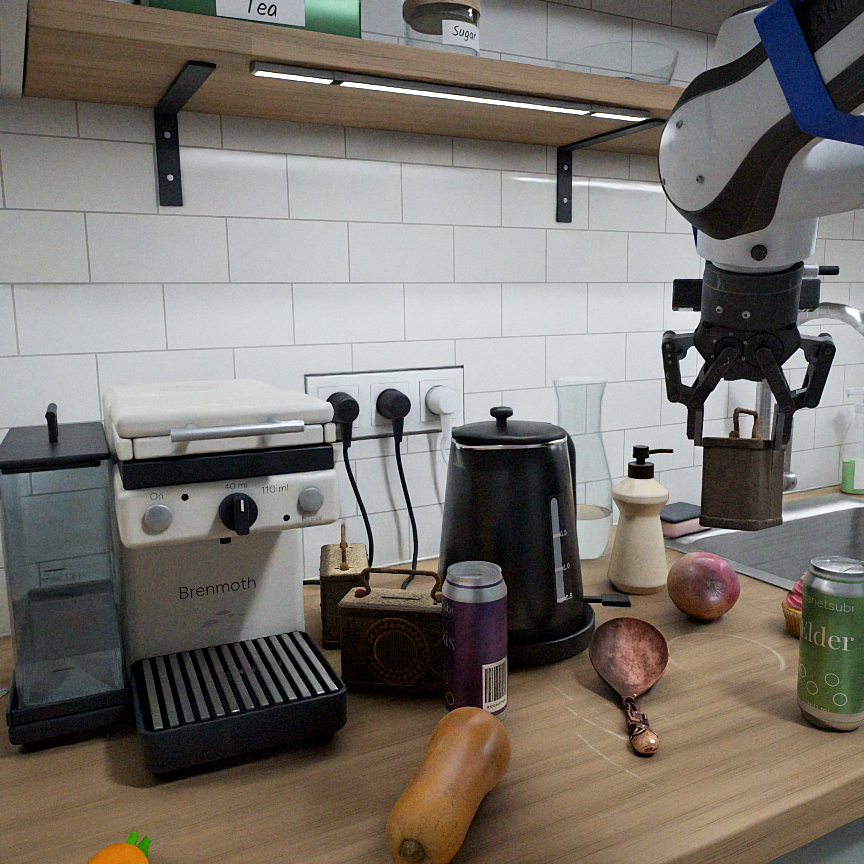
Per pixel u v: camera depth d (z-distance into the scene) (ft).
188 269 2.968
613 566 3.166
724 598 2.765
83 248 2.794
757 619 2.862
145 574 2.244
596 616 2.914
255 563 2.369
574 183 3.731
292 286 3.162
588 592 3.157
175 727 2.086
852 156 1.529
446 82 2.568
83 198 2.774
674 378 2.275
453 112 2.968
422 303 3.439
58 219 2.746
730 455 2.281
